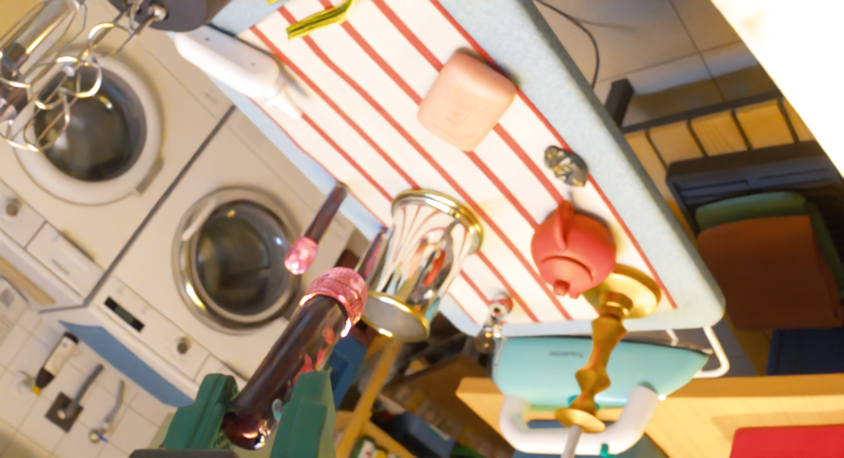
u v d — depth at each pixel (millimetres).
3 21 1844
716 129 1387
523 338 949
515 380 924
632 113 1734
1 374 2192
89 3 1986
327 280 338
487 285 864
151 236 2029
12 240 1753
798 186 1355
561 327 874
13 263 1860
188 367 2049
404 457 2985
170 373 2014
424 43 601
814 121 693
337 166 793
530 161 663
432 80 632
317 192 2487
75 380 2377
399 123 695
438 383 2341
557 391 887
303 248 754
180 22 589
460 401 2390
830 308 1369
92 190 1890
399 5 578
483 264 831
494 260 816
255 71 668
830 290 1373
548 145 637
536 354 918
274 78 679
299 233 2408
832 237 1419
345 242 2548
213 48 672
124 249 2019
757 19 635
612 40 1591
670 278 716
